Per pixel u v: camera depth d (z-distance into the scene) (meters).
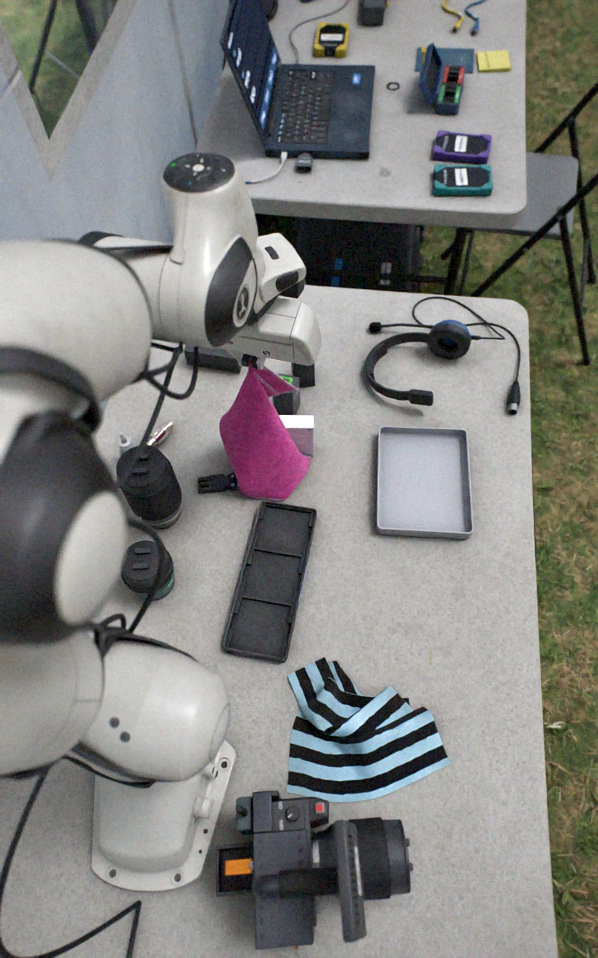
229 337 0.681
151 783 0.760
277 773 0.904
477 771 0.899
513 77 1.713
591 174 2.665
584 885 1.467
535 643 0.984
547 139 2.024
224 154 1.597
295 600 1.013
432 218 1.499
